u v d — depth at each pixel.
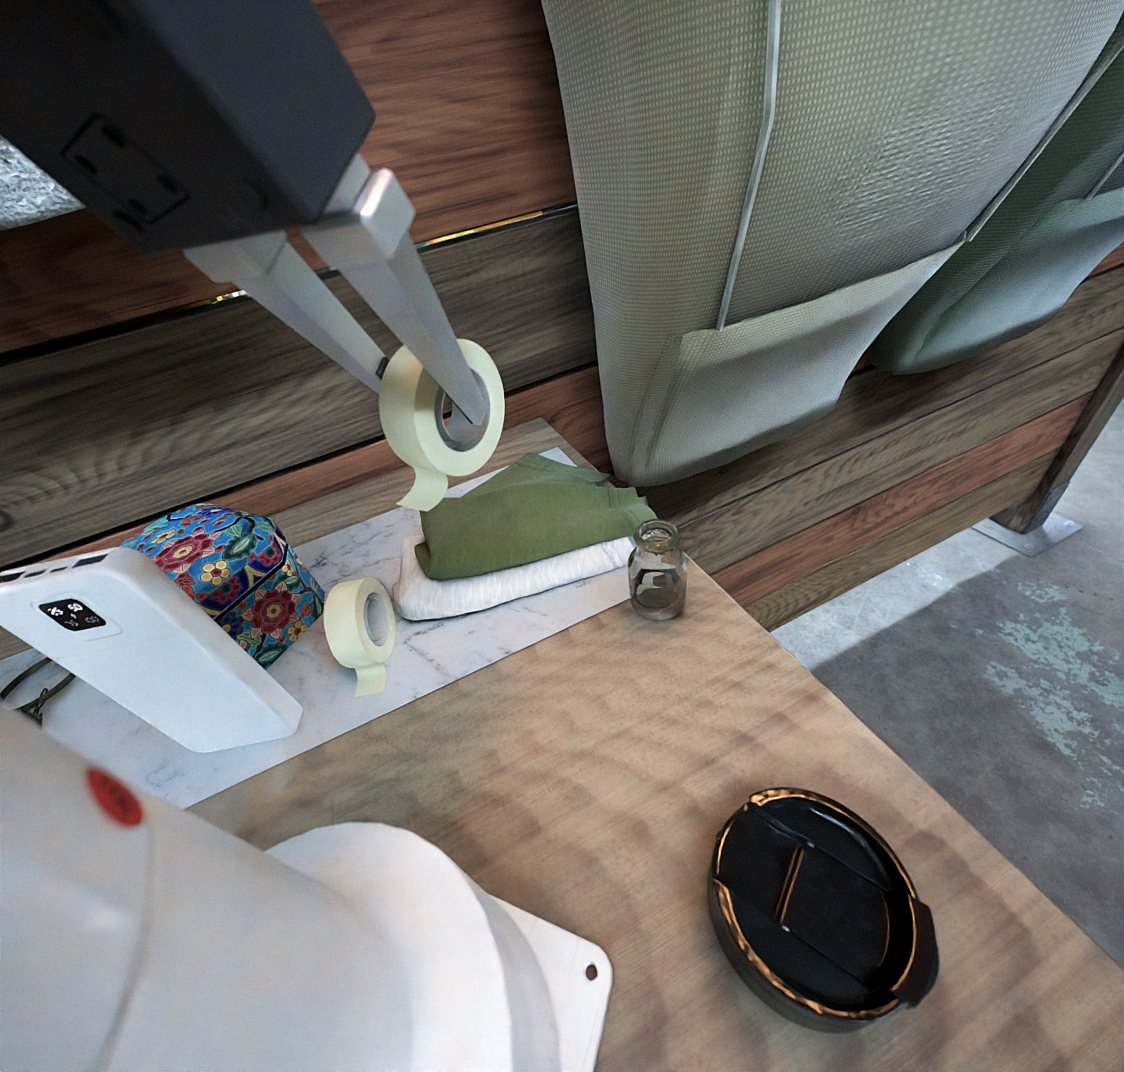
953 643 1.146
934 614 1.214
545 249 0.450
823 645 1.202
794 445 0.760
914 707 1.050
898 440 0.873
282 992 0.078
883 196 0.317
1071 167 0.436
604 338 0.442
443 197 0.396
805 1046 0.156
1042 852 0.829
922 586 1.283
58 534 0.418
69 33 0.076
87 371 0.366
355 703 0.288
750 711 0.243
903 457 0.913
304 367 0.424
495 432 0.215
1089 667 1.049
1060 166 0.438
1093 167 0.437
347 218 0.110
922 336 0.623
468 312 0.454
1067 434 1.158
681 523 0.753
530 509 0.349
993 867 0.181
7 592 0.187
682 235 0.306
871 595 1.290
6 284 0.325
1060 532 1.331
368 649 0.282
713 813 0.211
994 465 1.090
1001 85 0.293
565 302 0.486
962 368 0.830
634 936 0.184
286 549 0.333
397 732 0.269
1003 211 0.483
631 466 0.553
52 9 0.073
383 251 0.115
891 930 0.156
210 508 0.334
